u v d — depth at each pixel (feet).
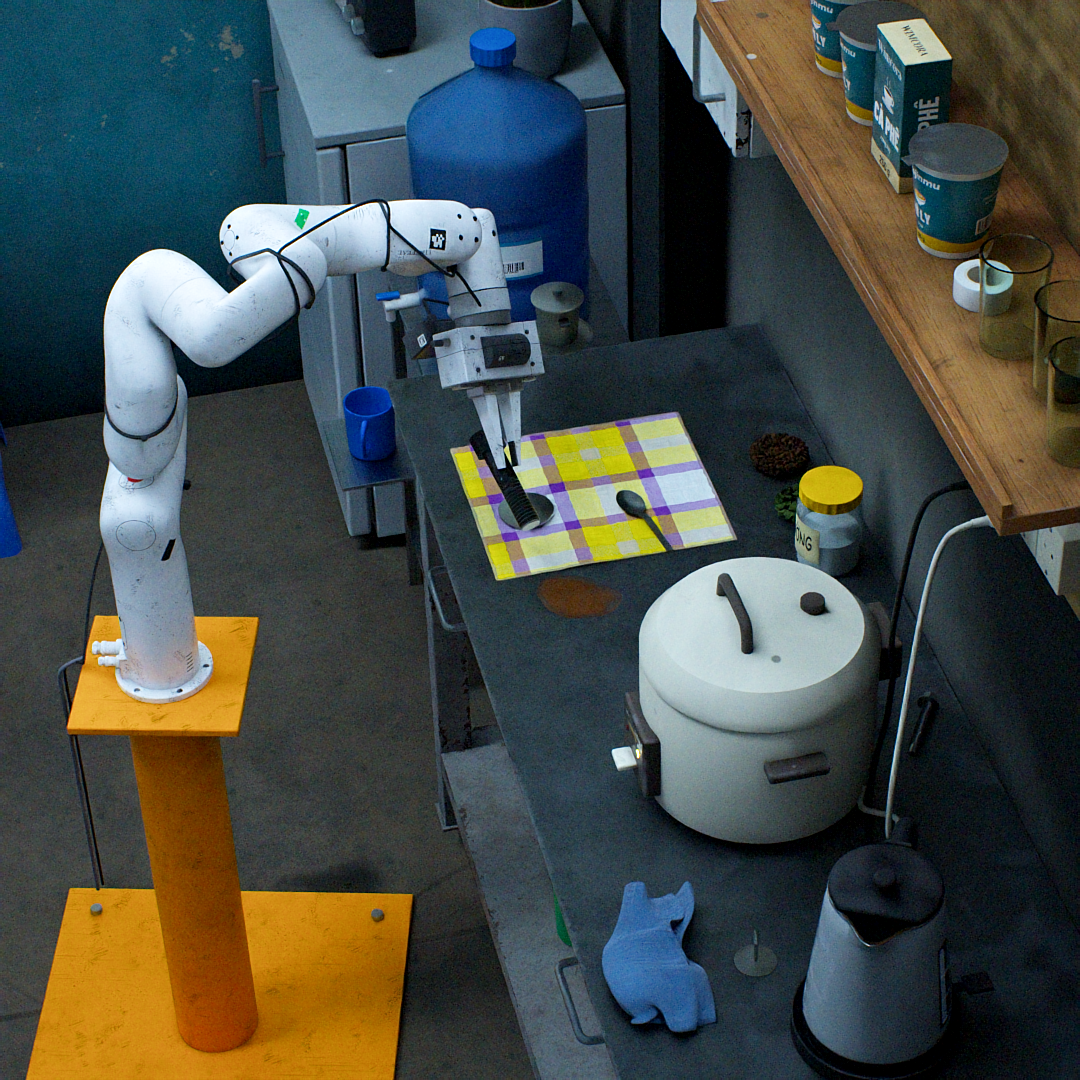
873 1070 9.520
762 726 10.013
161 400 10.852
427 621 13.572
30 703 15.118
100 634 12.073
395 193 14.574
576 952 10.085
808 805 10.302
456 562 11.797
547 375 12.808
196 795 12.104
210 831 12.274
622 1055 9.705
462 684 13.712
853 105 9.604
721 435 12.421
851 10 9.549
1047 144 9.094
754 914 10.200
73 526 16.289
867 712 10.265
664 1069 9.651
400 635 15.460
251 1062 13.083
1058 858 10.193
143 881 14.067
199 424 17.017
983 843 10.439
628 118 15.110
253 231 10.709
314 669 15.264
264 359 17.185
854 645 10.173
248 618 12.125
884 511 11.643
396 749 14.759
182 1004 12.990
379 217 11.056
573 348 12.470
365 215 11.061
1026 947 10.030
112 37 15.602
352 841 14.245
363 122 14.340
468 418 12.573
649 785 10.463
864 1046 9.460
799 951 10.053
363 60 14.838
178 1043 13.184
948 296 8.811
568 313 12.372
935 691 11.092
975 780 10.698
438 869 14.075
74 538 16.203
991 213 8.915
